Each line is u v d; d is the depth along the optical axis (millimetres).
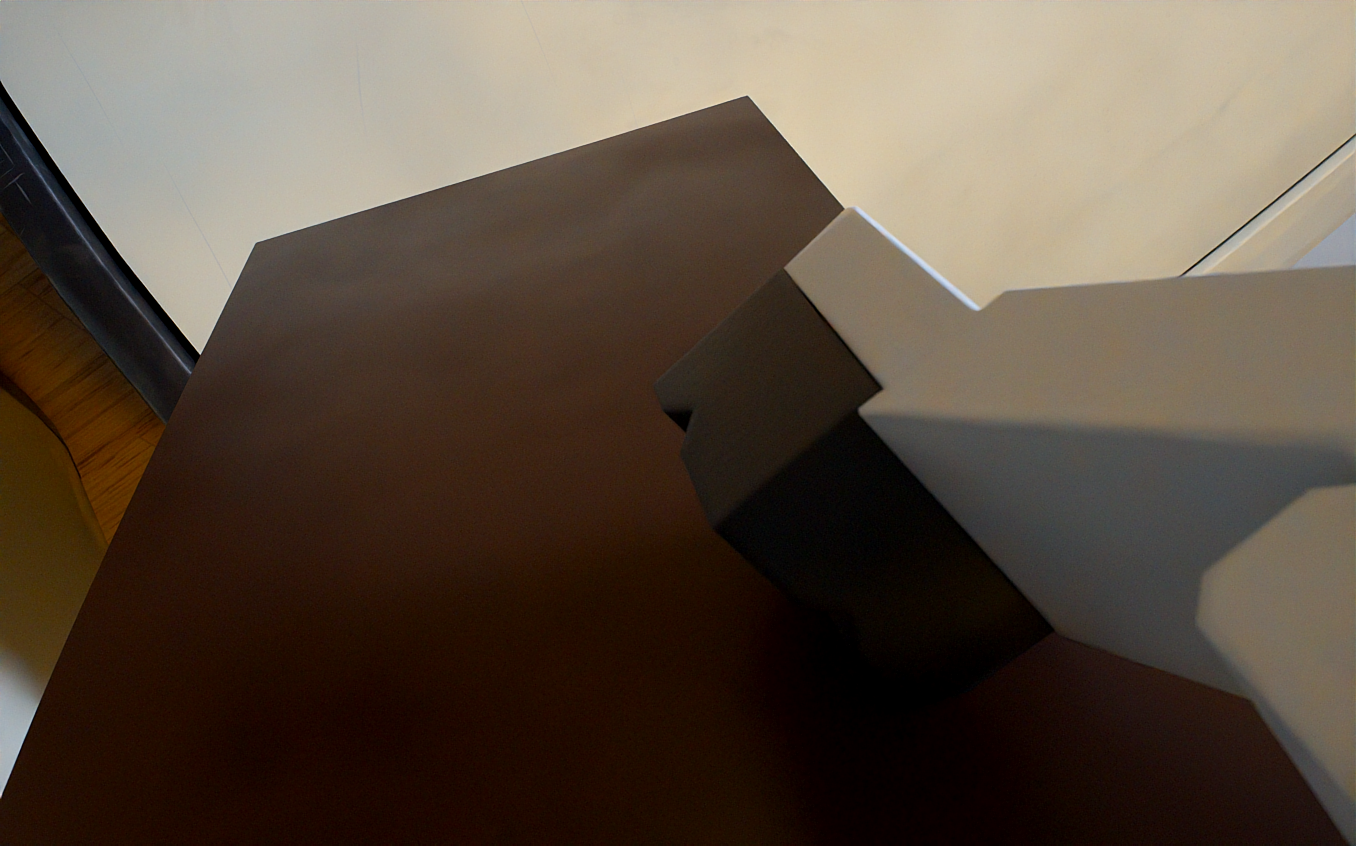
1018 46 209
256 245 141
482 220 128
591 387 88
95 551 283
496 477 80
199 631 73
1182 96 234
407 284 117
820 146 201
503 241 120
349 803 57
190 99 173
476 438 85
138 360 170
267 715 64
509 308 105
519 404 88
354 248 131
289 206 176
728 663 58
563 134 185
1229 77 238
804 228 103
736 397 50
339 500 83
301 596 73
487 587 69
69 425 336
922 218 216
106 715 68
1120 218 247
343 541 78
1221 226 284
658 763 54
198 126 173
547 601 66
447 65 179
